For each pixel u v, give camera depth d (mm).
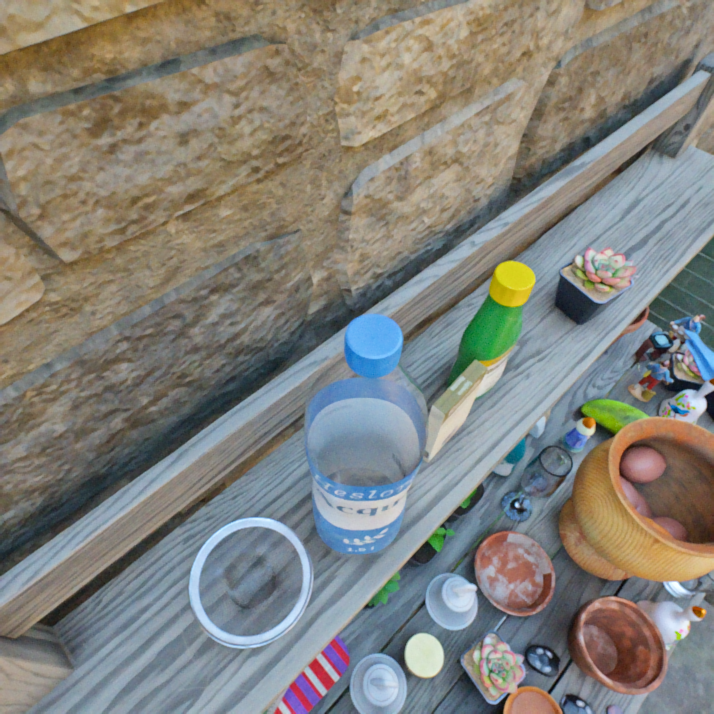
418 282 540
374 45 345
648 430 762
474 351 545
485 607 868
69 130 241
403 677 803
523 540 915
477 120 500
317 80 338
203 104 280
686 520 827
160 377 399
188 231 339
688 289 1815
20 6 199
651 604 833
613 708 785
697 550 650
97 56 238
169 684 450
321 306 521
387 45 352
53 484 387
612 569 862
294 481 562
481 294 733
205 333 407
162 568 506
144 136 268
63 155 246
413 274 630
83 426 373
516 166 645
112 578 551
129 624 476
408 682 802
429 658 791
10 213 248
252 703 443
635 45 650
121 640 469
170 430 455
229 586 478
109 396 374
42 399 333
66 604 523
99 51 237
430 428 522
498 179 635
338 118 373
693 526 813
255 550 518
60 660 441
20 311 284
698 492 815
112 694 444
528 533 943
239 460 474
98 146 255
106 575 542
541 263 773
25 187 242
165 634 472
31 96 229
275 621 449
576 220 834
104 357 349
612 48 612
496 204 679
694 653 1579
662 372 1043
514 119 554
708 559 688
